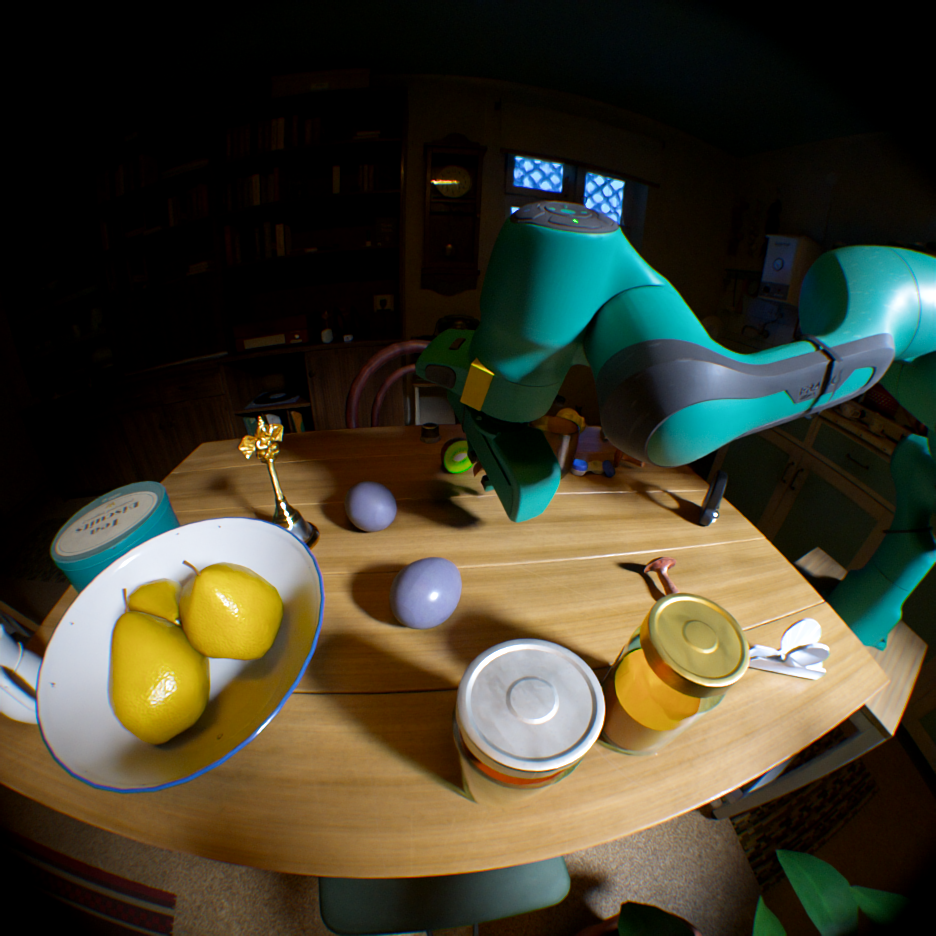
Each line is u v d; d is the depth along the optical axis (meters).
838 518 0.981
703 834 0.596
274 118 0.955
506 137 1.270
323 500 0.470
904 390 0.202
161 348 1.427
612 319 0.212
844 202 0.818
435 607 0.277
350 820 0.171
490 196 1.525
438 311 1.916
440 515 0.453
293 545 0.287
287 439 0.643
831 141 0.687
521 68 0.930
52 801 0.109
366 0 0.456
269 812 0.165
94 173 0.738
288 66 0.759
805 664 0.229
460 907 0.298
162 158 0.950
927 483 0.296
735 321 1.859
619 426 0.209
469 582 0.360
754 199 1.350
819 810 0.549
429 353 0.299
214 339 1.488
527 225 0.169
